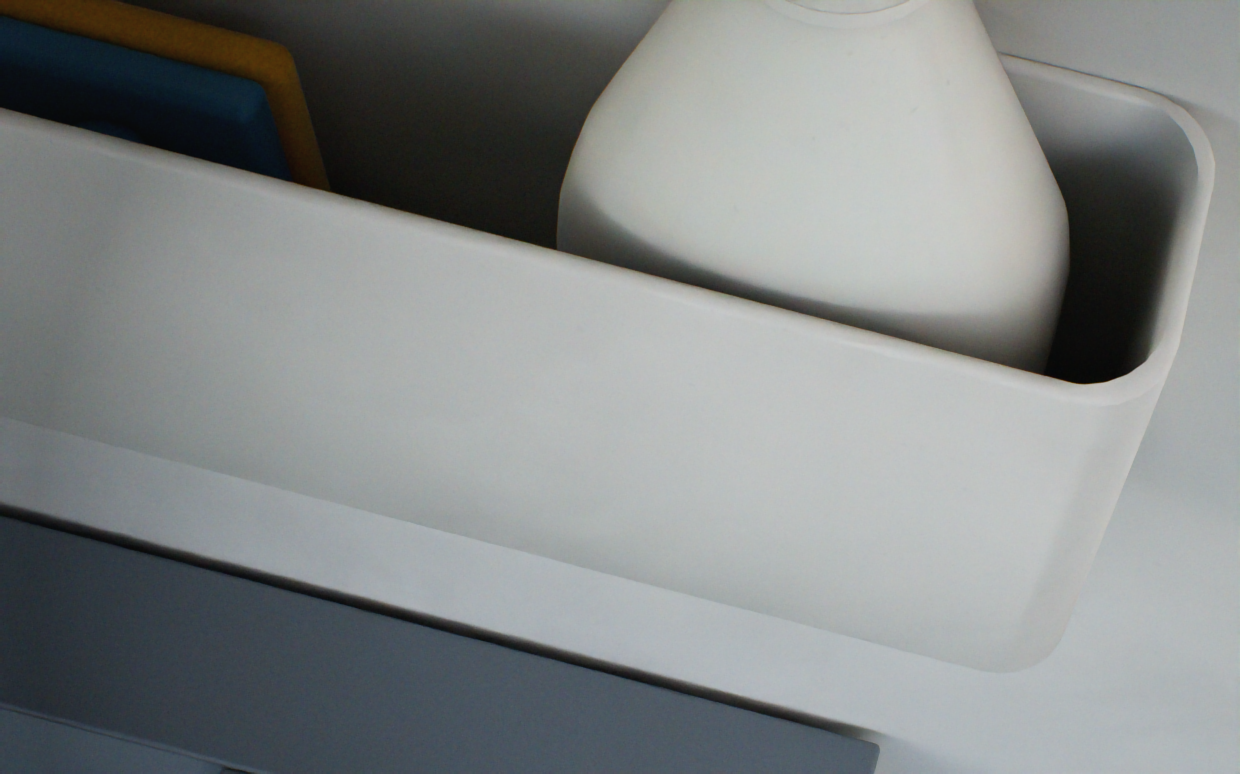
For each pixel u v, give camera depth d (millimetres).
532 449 418
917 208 339
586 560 462
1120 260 420
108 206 371
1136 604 571
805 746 699
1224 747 646
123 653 691
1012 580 419
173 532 697
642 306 358
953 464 381
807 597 451
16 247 394
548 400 397
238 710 687
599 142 359
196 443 456
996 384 353
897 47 314
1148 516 524
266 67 401
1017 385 352
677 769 692
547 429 409
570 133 429
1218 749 648
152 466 650
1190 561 540
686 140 338
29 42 398
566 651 709
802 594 450
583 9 391
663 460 409
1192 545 532
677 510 428
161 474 654
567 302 362
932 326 360
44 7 402
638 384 383
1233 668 593
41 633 692
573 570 644
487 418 411
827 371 362
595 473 421
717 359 368
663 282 354
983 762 708
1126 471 390
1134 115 381
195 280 388
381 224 355
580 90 414
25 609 694
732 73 323
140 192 364
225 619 699
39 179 368
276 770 680
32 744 719
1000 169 345
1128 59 373
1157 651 595
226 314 397
